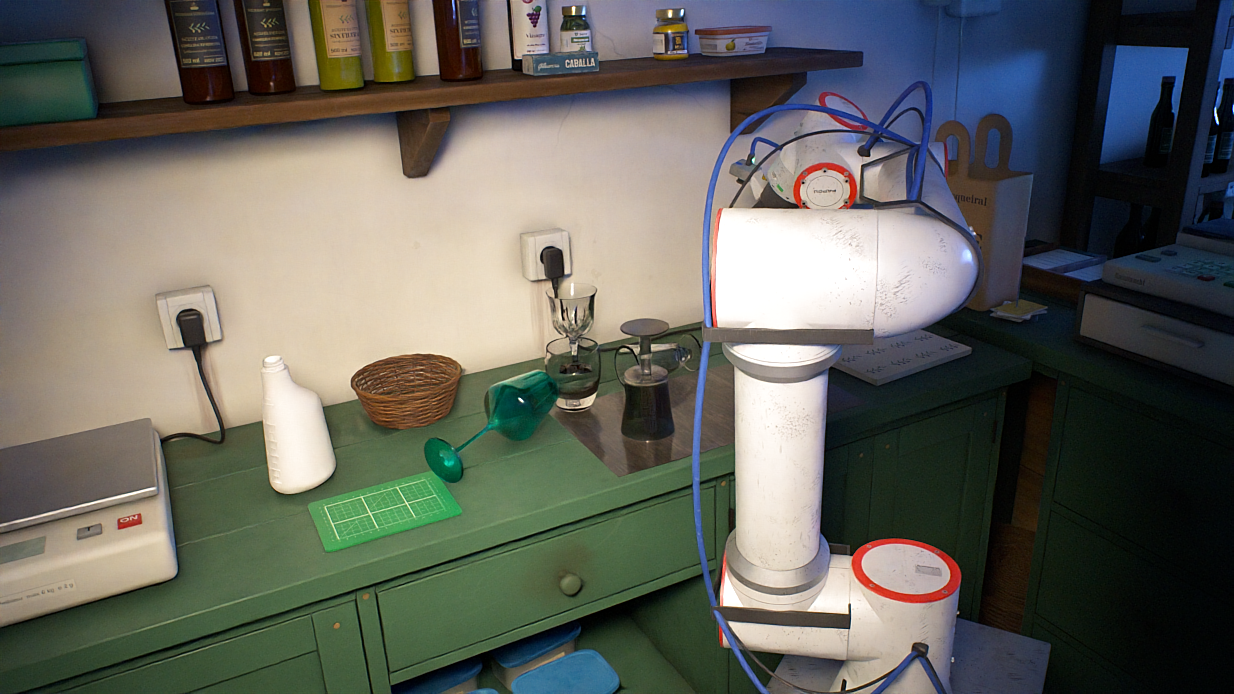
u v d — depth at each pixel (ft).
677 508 4.460
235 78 4.442
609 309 5.838
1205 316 4.646
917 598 3.138
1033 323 5.652
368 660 3.907
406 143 4.758
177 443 4.735
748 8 5.639
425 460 4.452
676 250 5.935
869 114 6.330
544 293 5.588
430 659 4.062
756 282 2.607
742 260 2.611
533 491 4.133
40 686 3.216
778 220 2.649
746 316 2.671
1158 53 7.572
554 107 5.250
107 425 4.647
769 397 2.838
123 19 4.155
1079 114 7.218
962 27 6.347
